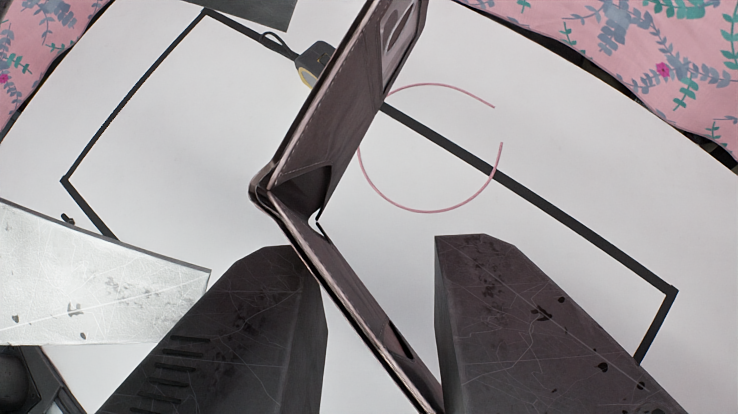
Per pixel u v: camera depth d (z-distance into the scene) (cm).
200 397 5.9
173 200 50.8
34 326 7.0
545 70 49.9
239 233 48.3
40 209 53.8
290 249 9.0
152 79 57.8
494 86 50.0
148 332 7.8
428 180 47.4
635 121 46.2
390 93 51.1
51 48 61.8
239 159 51.3
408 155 48.6
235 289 8.0
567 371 5.7
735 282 38.3
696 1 31.6
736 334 36.5
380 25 9.7
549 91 48.9
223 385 6.1
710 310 37.9
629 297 40.2
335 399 41.2
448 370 7.3
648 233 41.9
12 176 56.9
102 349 45.8
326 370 42.3
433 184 47.1
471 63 51.4
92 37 63.6
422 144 48.8
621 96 47.5
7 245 7.0
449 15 54.3
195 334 7.0
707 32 32.6
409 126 49.7
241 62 56.2
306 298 8.1
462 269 8.0
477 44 52.2
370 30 8.9
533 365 5.9
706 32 32.7
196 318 7.4
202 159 52.1
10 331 6.8
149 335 7.8
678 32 35.8
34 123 59.6
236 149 51.9
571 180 45.1
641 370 5.4
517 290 7.3
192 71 57.0
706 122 41.7
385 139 49.6
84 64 61.7
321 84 8.5
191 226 49.4
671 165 43.9
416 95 50.9
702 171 43.0
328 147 10.0
